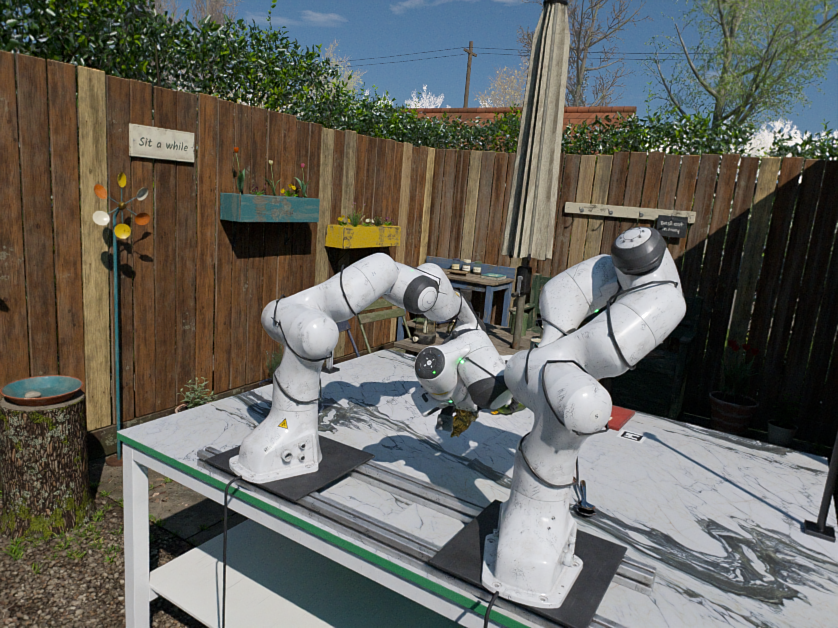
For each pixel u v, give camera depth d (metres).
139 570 1.707
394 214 4.827
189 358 3.338
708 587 1.155
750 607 1.105
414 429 1.815
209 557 1.889
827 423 3.946
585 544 1.186
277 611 1.675
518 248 2.733
